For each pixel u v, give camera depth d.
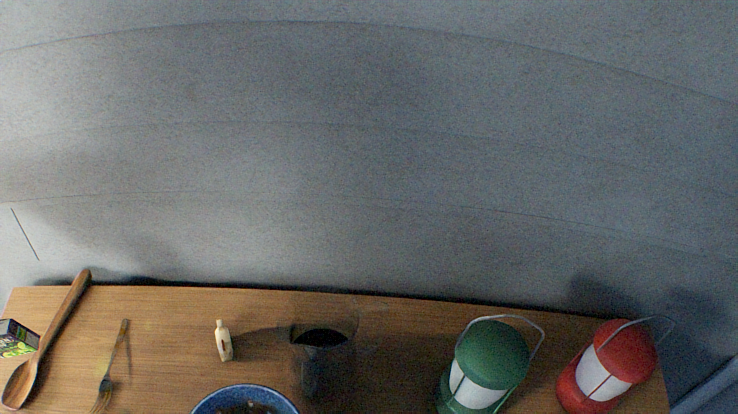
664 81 0.507
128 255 0.906
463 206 0.763
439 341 0.910
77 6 0.457
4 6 0.444
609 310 0.979
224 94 0.598
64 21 0.472
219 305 0.926
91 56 0.531
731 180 0.616
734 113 0.520
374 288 0.982
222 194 0.766
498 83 0.560
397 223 0.819
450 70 0.552
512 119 0.605
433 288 0.971
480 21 0.479
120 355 0.882
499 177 0.706
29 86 0.557
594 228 0.769
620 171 0.661
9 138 0.632
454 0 0.459
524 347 0.707
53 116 0.608
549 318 0.939
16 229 0.834
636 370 0.701
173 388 0.860
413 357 0.895
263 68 0.564
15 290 0.936
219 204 0.798
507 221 0.794
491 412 0.802
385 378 0.878
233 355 0.887
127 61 0.544
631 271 0.858
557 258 0.855
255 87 0.589
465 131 0.631
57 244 0.875
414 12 0.479
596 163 0.657
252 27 0.512
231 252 0.897
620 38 0.463
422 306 0.938
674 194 0.677
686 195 0.673
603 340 0.720
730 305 0.894
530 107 0.584
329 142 0.676
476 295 0.979
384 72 0.563
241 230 0.849
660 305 0.945
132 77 0.566
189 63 0.554
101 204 0.793
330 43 0.531
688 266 0.822
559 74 0.534
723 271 0.816
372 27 0.509
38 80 0.551
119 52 0.531
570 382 0.827
